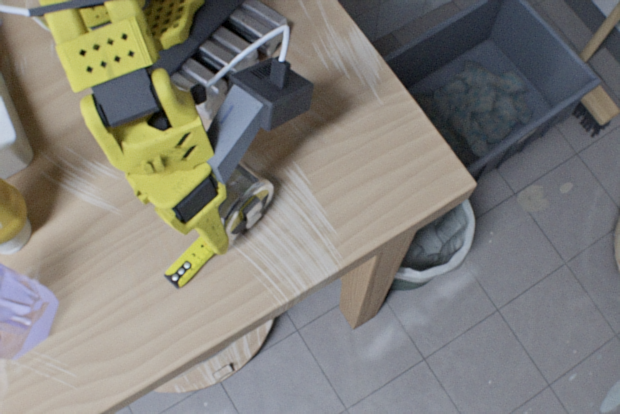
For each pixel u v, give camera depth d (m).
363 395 1.303
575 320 1.346
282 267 0.517
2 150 0.500
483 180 1.449
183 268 0.507
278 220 0.529
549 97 1.488
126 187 0.540
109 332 0.501
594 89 1.428
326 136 0.553
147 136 0.372
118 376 0.490
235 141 0.399
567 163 1.461
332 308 1.361
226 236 0.463
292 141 0.552
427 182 0.539
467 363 1.321
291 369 1.321
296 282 0.513
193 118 0.372
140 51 0.333
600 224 1.414
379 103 0.563
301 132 0.554
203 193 0.418
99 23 0.461
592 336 1.334
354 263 0.529
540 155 1.468
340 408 1.295
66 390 0.486
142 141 0.371
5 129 0.506
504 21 1.467
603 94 1.424
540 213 1.423
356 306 1.100
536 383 1.305
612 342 1.329
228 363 1.242
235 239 0.515
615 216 1.420
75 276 0.516
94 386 0.487
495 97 1.443
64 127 0.559
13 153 0.512
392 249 0.754
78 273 0.516
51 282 0.514
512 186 1.444
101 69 0.332
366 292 0.948
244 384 1.312
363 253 0.521
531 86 1.521
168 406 1.298
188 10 0.534
